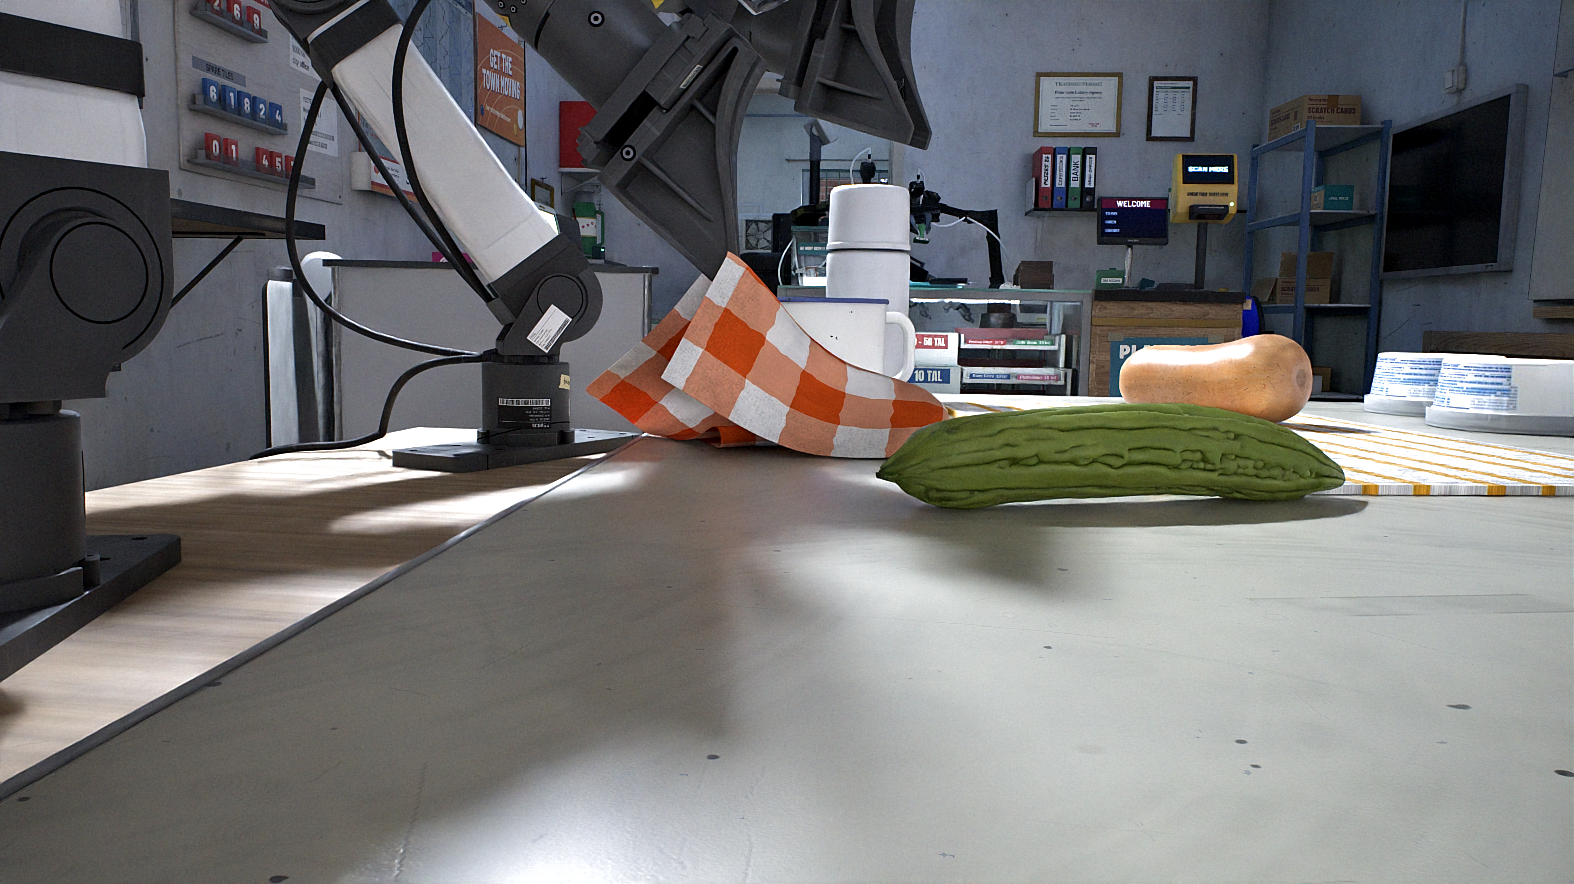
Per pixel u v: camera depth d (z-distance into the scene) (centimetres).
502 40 461.5
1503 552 35.9
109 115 37.5
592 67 58.2
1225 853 15.1
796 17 80.3
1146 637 25.5
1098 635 25.6
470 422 161.6
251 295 278.3
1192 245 631.9
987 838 15.5
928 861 14.8
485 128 448.5
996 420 41.8
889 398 60.9
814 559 33.1
